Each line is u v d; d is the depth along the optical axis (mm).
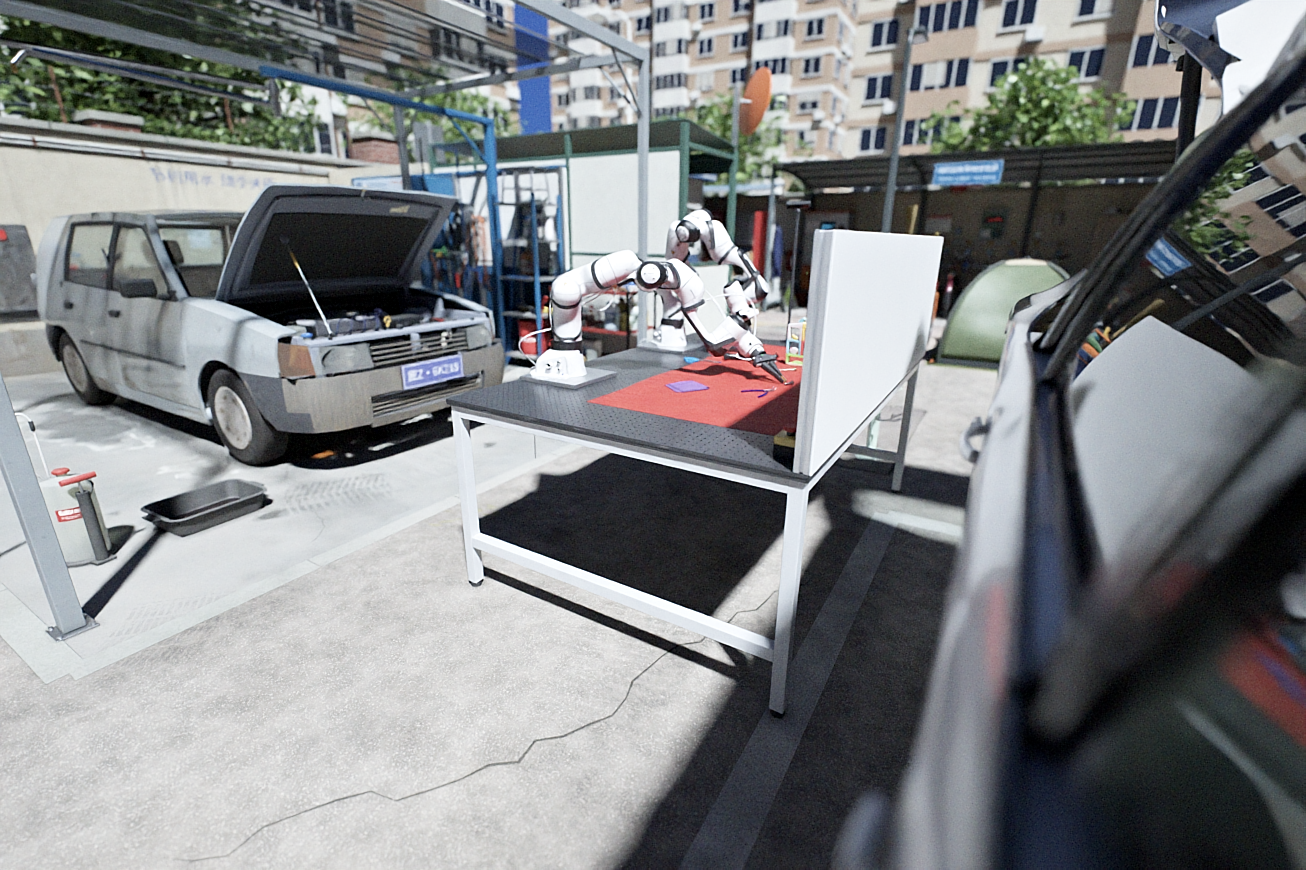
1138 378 1021
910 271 2148
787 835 1345
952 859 270
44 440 3847
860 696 1757
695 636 2014
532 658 1900
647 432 1722
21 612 2103
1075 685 287
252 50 4214
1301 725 221
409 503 2994
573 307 2211
